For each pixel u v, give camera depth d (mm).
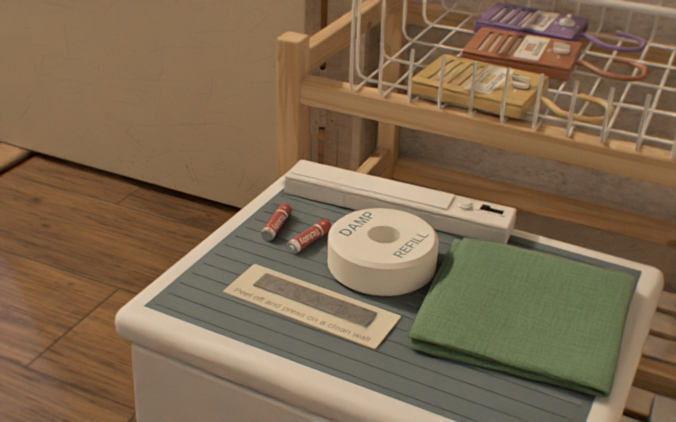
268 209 702
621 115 939
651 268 651
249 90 1031
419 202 682
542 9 920
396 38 960
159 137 1128
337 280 621
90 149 1193
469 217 668
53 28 1116
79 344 904
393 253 603
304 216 696
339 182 704
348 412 521
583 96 703
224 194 1127
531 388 531
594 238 1005
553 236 1026
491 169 1037
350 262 598
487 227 665
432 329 555
